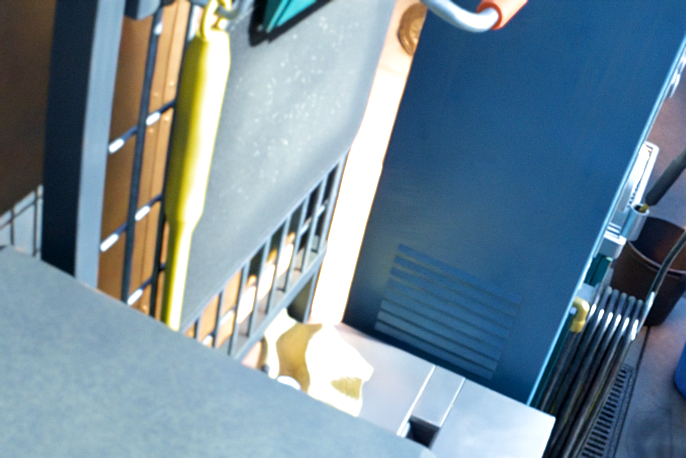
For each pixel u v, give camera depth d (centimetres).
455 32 129.0
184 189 70.3
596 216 139.6
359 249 148.8
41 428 53.7
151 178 153.4
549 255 143.9
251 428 60.9
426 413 143.9
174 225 72.3
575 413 168.1
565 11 125.4
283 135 96.1
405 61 405.7
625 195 141.5
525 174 138.0
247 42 77.3
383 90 380.1
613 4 124.0
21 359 56.7
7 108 103.9
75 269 68.7
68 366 58.1
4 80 101.0
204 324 207.2
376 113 364.8
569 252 143.2
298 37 88.5
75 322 61.0
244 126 84.6
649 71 127.8
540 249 143.7
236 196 89.9
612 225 191.3
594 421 199.6
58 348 58.8
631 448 278.2
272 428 61.7
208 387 62.0
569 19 125.9
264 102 87.0
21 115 107.6
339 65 104.3
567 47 127.8
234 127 82.4
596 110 131.6
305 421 63.3
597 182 136.9
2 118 103.7
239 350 116.4
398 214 144.4
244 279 107.6
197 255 85.7
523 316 150.0
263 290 268.6
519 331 151.5
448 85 133.0
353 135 122.0
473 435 144.3
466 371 157.0
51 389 56.1
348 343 148.6
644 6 123.5
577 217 140.1
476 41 129.2
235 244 94.9
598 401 168.1
